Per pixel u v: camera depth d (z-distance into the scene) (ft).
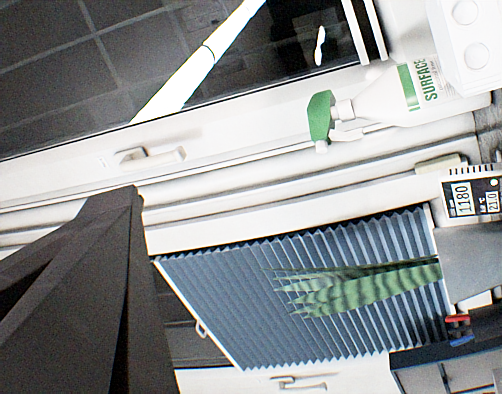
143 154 2.529
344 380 3.694
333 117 1.978
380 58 2.389
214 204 2.790
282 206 2.699
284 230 2.779
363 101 1.953
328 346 3.355
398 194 2.648
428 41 2.265
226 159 2.648
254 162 2.672
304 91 2.411
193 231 2.808
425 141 2.596
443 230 2.290
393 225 2.775
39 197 2.842
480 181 1.806
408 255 2.943
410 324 3.252
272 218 2.740
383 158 2.627
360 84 2.365
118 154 2.535
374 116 1.915
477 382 2.942
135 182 2.729
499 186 1.802
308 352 3.386
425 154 2.610
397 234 2.818
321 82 2.411
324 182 2.699
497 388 2.362
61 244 0.184
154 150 2.559
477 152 2.601
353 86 2.371
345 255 2.881
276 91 2.453
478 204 1.881
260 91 2.477
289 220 2.744
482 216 2.800
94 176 2.657
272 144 2.598
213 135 2.507
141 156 2.525
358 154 2.596
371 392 3.790
